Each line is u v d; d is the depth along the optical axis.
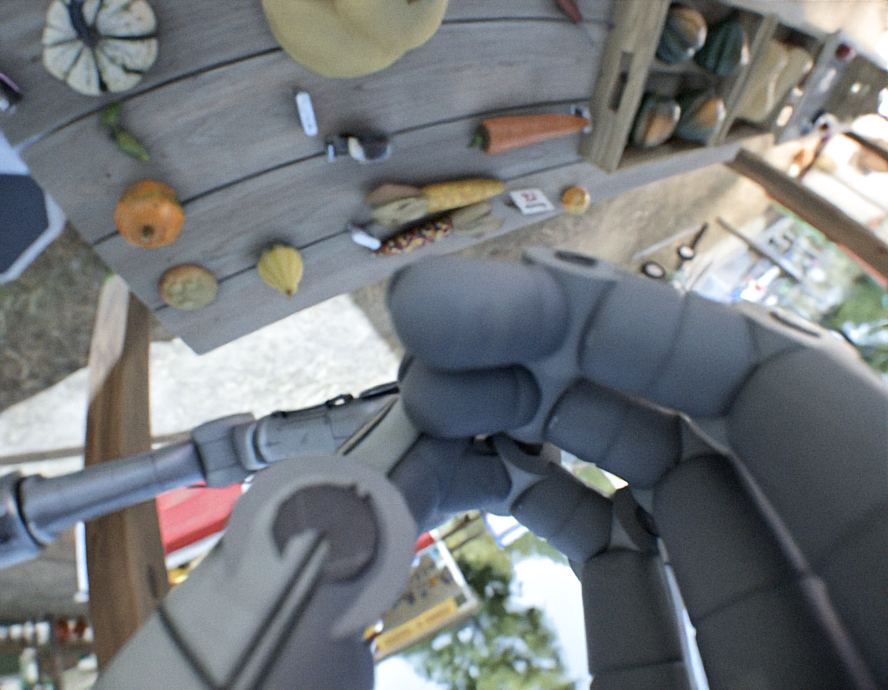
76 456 1.368
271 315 0.614
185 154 0.352
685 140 0.771
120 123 0.287
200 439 0.421
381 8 0.176
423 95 0.450
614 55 0.500
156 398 1.429
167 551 1.715
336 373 2.043
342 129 0.434
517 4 0.396
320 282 0.619
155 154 0.332
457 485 0.054
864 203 3.336
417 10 0.182
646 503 0.051
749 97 0.678
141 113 0.293
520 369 0.053
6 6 0.152
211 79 0.309
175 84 0.292
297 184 0.461
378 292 1.716
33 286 0.803
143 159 0.317
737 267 5.523
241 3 0.268
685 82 0.647
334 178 0.484
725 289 5.258
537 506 0.058
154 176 0.348
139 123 0.299
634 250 2.918
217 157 0.376
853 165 3.272
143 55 0.225
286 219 0.493
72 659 2.648
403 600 7.273
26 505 0.265
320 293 0.639
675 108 0.552
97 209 0.332
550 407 0.055
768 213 4.781
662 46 0.469
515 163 0.633
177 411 1.564
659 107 0.550
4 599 1.851
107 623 0.345
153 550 0.465
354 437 0.058
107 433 0.522
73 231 0.787
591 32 0.475
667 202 2.558
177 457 0.397
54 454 1.275
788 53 0.643
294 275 0.490
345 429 0.313
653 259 3.340
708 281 5.510
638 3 0.412
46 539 0.280
